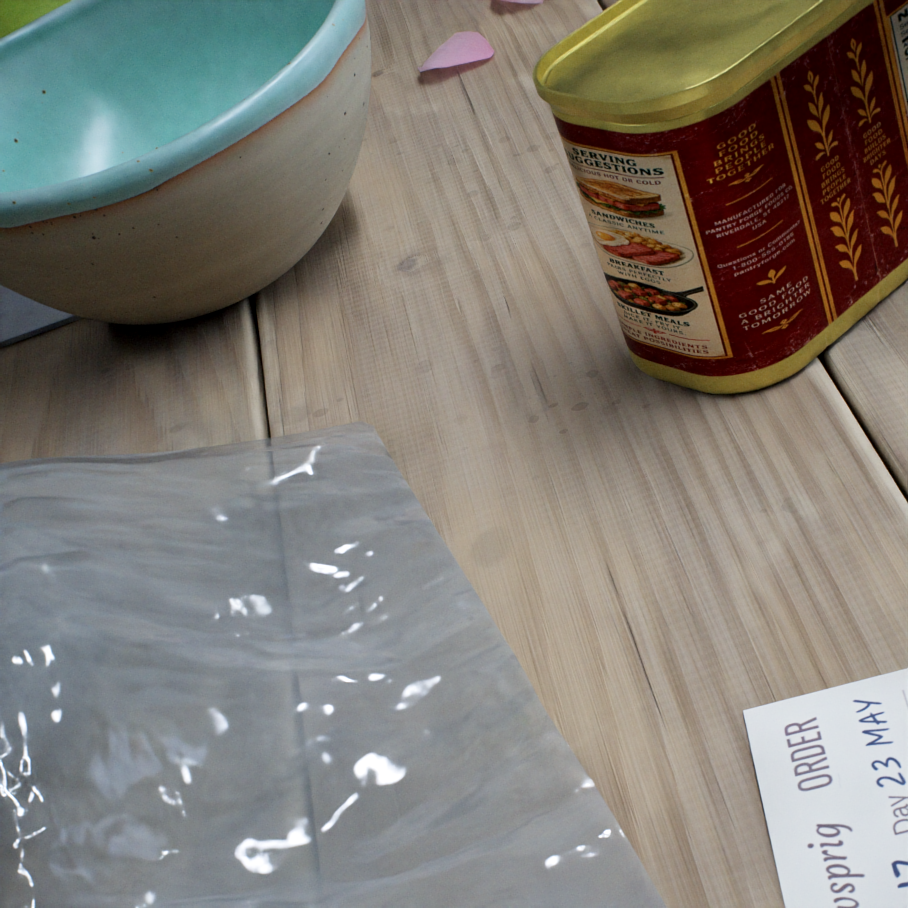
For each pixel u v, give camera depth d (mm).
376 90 695
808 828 351
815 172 451
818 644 391
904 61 462
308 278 592
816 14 434
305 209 560
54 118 637
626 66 445
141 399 562
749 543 424
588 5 699
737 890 346
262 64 634
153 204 524
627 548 435
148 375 572
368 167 644
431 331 542
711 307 454
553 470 469
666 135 427
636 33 459
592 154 445
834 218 460
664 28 456
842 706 373
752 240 445
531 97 649
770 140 437
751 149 434
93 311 568
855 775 358
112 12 637
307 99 535
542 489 464
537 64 453
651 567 427
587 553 438
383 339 547
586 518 449
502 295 546
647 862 357
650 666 401
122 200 520
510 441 485
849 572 406
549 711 399
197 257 545
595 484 459
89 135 640
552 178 596
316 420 522
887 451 437
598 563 434
